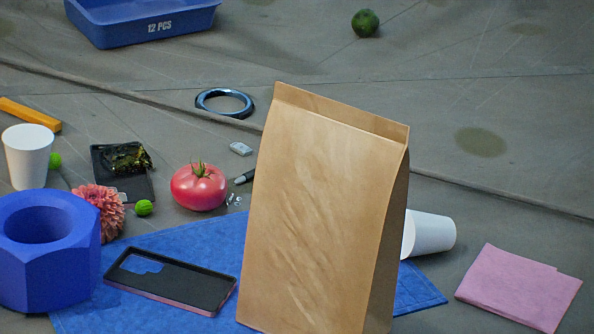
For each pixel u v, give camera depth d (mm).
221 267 1864
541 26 2642
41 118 2129
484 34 2587
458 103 2341
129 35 2391
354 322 1668
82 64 2336
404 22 2599
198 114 2203
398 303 1832
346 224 1621
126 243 1892
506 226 2026
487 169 2162
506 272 1916
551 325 1824
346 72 2401
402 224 1677
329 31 2536
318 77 2374
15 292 1724
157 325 1745
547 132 2283
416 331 1791
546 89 2417
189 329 1743
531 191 2117
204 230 1936
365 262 1628
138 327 1738
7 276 1719
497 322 1824
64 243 1714
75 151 2093
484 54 2514
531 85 2424
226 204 2007
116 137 2140
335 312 1677
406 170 1620
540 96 2392
